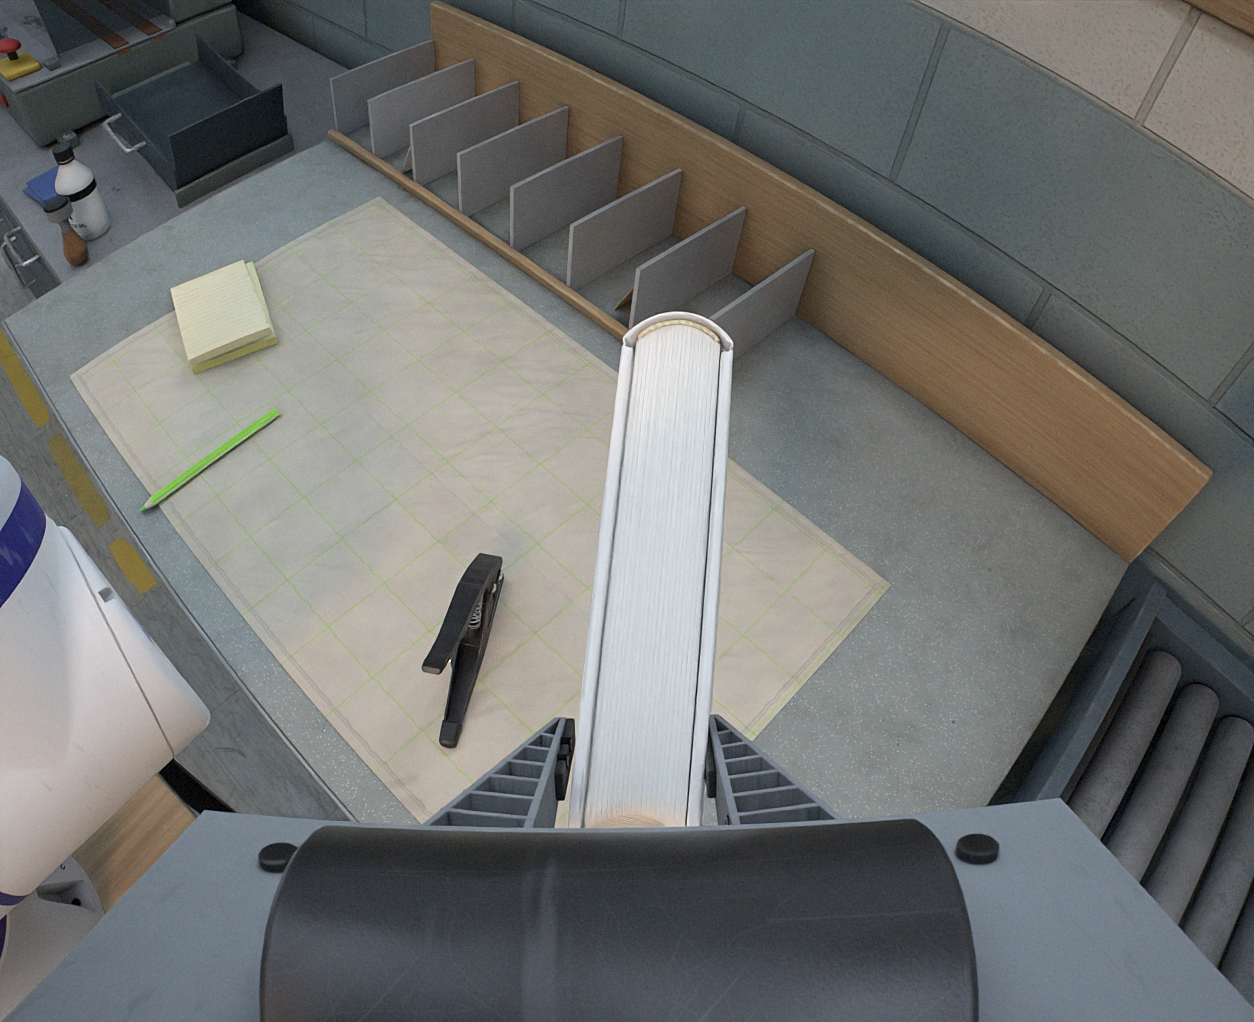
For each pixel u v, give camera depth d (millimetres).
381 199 1042
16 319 870
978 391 876
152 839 575
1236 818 717
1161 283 689
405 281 958
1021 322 832
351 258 972
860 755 706
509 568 766
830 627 771
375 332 907
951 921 73
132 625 405
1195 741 745
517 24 1053
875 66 761
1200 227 628
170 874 101
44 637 365
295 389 851
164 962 82
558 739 196
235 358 864
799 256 908
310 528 763
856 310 930
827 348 975
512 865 81
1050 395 812
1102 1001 74
